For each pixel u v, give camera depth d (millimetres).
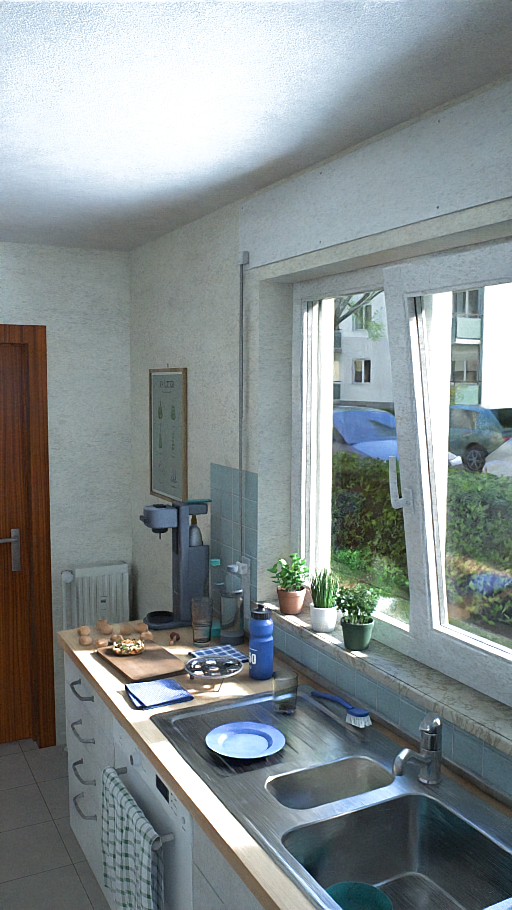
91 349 3708
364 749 1868
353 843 1599
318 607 2338
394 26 1349
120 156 2155
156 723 2004
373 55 1473
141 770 2014
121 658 2446
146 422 3621
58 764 3598
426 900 1575
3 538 3700
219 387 2873
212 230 2874
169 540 3411
